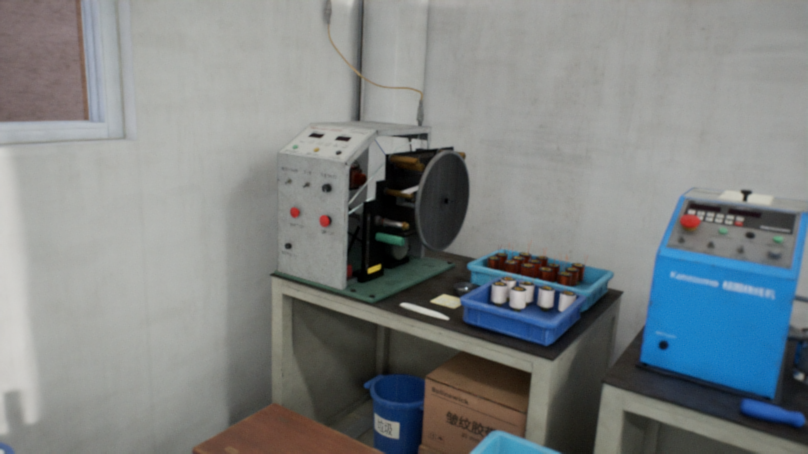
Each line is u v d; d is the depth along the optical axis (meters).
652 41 2.028
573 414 1.579
